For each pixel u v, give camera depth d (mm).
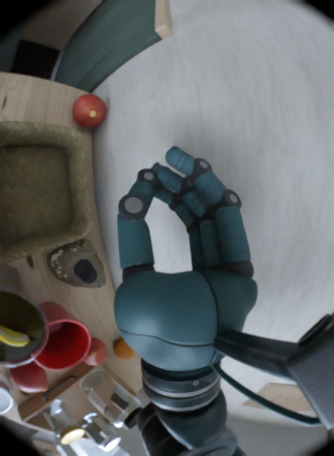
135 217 93
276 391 158
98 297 290
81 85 224
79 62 214
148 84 152
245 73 91
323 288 107
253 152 121
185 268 201
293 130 92
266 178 122
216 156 141
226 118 123
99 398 159
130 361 377
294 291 128
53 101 139
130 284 62
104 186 255
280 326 143
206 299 53
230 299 54
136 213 94
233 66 93
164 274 69
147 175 111
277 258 133
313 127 79
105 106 192
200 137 144
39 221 170
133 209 93
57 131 136
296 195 110
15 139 96
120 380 313
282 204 119
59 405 102
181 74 125
